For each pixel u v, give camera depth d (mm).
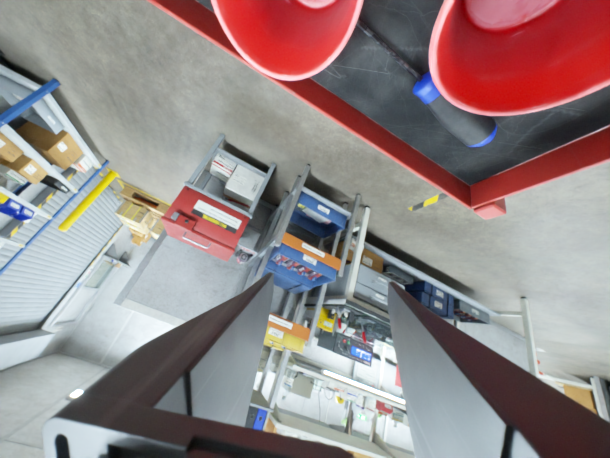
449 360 59
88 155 2448
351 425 1936
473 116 225
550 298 2005
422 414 72
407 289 2234
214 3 157
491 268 1920
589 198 1117
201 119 1576
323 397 6448
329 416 6343
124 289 1614
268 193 2116
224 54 1125
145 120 1804
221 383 68
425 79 217
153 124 1813
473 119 226
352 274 1499
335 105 274
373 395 1728
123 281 5623
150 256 1741
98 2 1118
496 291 2228
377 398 1732
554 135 238
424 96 226
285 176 1805
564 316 2192
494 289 2208
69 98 1902
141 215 3290
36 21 1343
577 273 1609
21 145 1761
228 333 71
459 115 226
